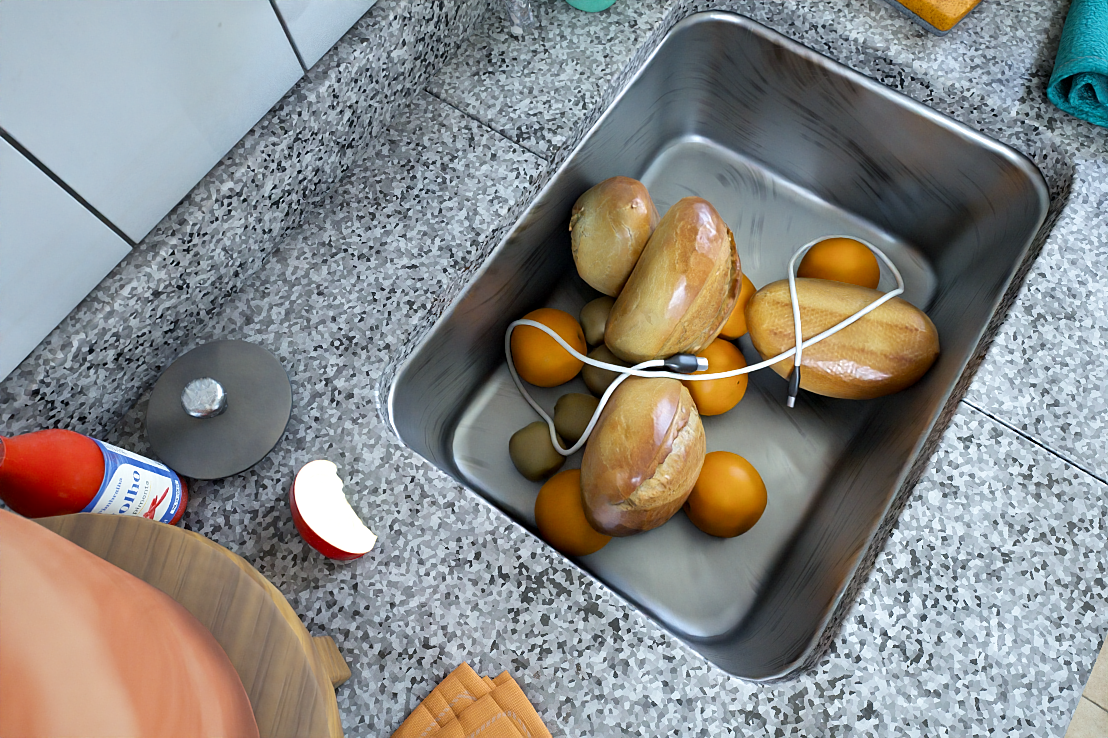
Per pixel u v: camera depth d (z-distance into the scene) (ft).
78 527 1.068
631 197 1.859
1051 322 1.584
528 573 1.428
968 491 1.464
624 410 1.769
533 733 1.314
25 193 1.139
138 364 1.498
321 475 1.464
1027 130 1.782
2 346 1.256
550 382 2.056
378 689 1.362
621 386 1.847
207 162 1.420
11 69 1.022
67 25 1.053
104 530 1.066
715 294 1.800
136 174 1.295
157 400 1.508
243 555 1.450
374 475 1.500
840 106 2.050
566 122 1.787
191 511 1.482
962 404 1.527
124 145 1.242
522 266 1.972
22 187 1.130
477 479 2.095
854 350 1.865
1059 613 1.383
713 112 2.350
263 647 1.007
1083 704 3.919
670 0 1.911
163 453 1.470
